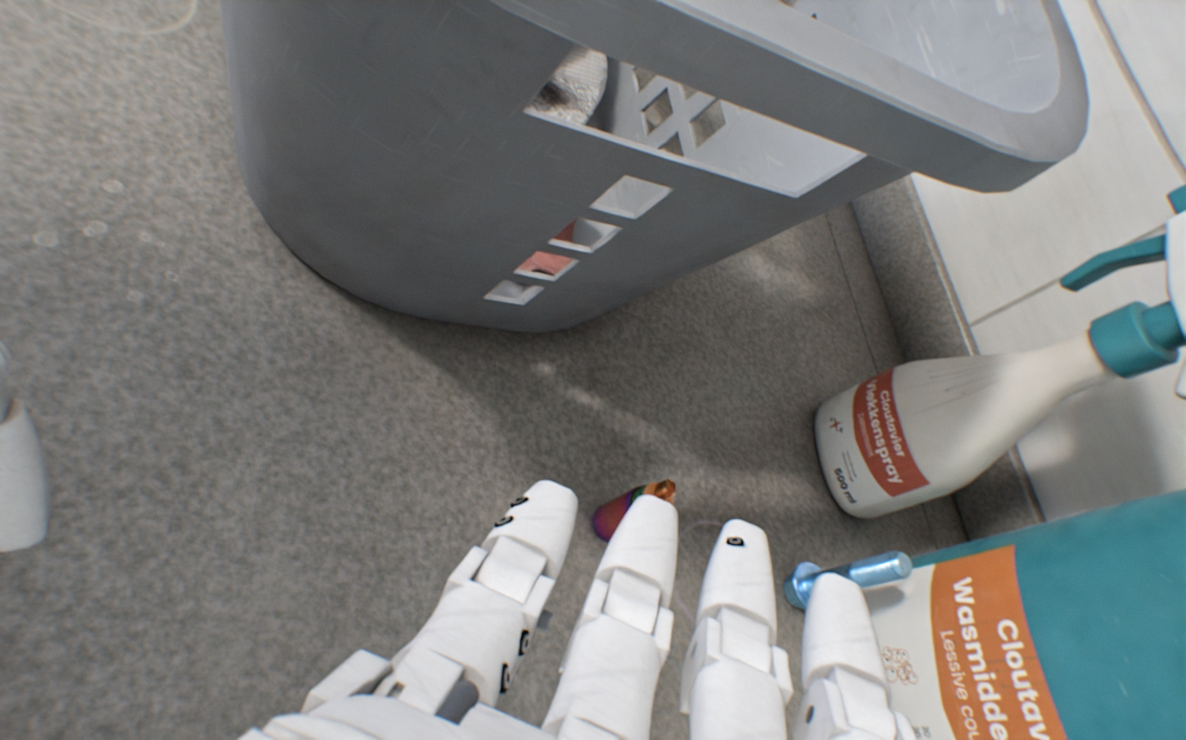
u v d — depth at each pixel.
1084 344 0.359
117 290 0.296
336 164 0.253
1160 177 0.457
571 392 0.394
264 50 0.229
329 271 0.333
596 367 0.410
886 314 0.591
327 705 0.067
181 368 0.297
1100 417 0.471
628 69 0.476
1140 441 0.452
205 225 0.326
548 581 0.115
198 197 0.330
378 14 0.185
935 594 0.379
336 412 0.322
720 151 0.406
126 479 0.272
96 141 0.317
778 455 0.459
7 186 0.292
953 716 0.358
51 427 0.266
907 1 0.333
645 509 0.147
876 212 0.610
